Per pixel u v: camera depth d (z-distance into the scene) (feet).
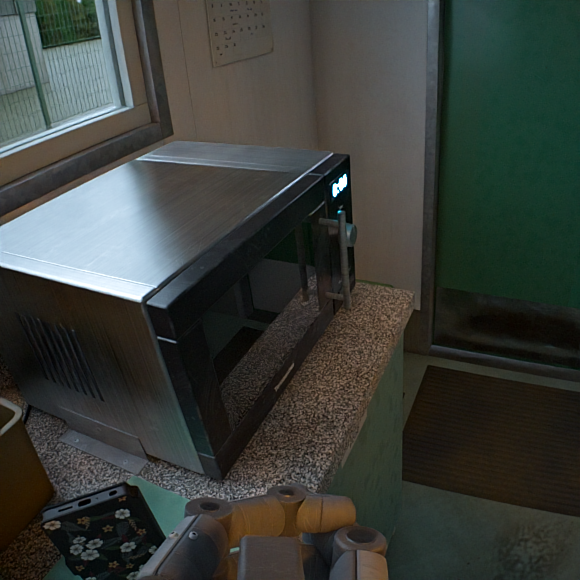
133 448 2.056
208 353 1.762
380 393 3.075
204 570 0.442
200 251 1.813
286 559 0.332
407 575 4.372
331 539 0.602
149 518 1.410
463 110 5.556
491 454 5.625
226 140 4.243
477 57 5.223
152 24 3.125
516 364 7.019
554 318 6.519
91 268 1.700
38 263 1.729
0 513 1.591
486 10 4.953
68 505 1.275
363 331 2.938
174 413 1.801
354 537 0.586
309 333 2.644
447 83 5.457
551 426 5.981
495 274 6.465
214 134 4.064
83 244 1.863
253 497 0.593
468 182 5.963
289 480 2.030
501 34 5.031
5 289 1.792
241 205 2.181
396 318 3.051
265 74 4.659
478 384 6.650
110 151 2.997
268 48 4.586
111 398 1.911
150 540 1.450
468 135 5.681
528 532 4.742
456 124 5.659
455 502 5.087
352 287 3.217
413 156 5.789
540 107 5.287
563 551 4.530
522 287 6.441
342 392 2.499
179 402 1.751
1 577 1.538
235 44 4.075
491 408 6.263
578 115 5.204
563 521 4.830
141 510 1.379
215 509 0.539
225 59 3.984
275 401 2.351
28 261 1.742
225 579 0.535
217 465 1.905
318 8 5.238
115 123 3.084
